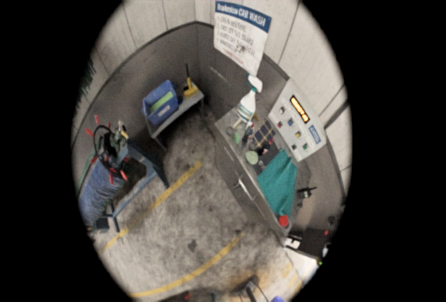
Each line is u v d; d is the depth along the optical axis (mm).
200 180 1420
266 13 315
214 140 1627
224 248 1095
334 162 280
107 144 494
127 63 643
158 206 1265
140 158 915
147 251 984
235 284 858
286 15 224
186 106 1243
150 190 1336
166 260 980
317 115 343
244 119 643
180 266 968
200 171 1463
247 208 932
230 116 668
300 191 448
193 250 1078
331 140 286
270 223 563
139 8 345
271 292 670
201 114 1794
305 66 307
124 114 968
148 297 577
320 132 311
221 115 1615
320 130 309
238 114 668
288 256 911
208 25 762
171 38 838
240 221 1225
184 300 604
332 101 215
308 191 379
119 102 816
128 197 1194
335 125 233
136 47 615
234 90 1043
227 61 887
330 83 190
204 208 1291
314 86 307
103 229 757
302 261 769
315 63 235
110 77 549
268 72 581
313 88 319
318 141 339
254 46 547
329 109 252
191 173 1451
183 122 1737
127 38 470
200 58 1262
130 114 1053
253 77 428
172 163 1493
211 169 1475
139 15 400
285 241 1033
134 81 846
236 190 987
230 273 942
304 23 163
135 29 474
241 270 950
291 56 360
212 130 1687
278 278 773
